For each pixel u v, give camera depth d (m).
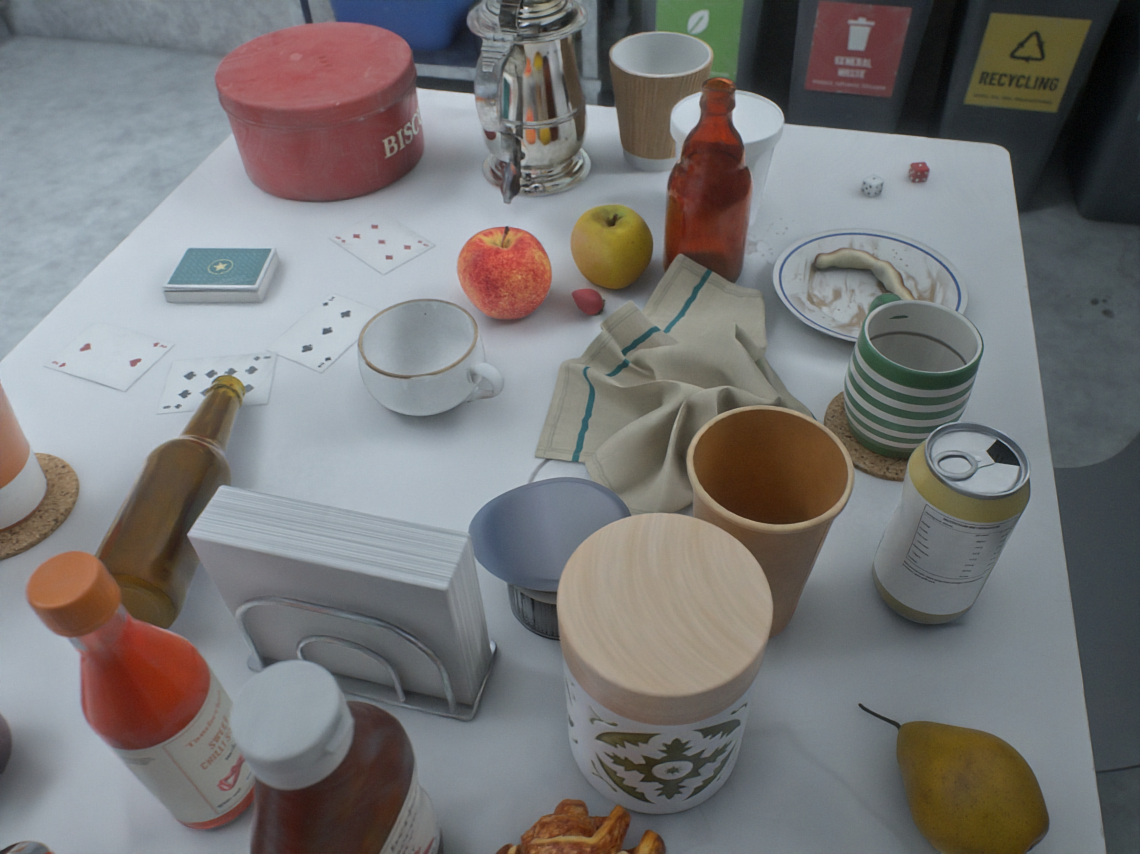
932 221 0.879
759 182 0.838
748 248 0.858
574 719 0.476
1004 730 0.526
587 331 0.781
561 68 0.860
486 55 0.791
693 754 0.447
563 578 0.440
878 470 0.656
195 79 2.778
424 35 2.278
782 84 2.514
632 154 0.950
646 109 0.896
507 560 0.534
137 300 0.829
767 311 0.793
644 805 0.489
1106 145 2.013
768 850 0.484
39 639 0.586
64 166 2.440
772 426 0.530
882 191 0.918
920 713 0.534
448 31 2.291
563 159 0.917
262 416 0.721
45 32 3.009
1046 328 1.873
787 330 0.775
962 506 0.488
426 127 1.036
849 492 0.478
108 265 0.868
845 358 0.748
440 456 0.686
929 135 2.293
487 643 0.549
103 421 0.722
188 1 2.794
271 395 0.738
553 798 0.506
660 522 0.461
